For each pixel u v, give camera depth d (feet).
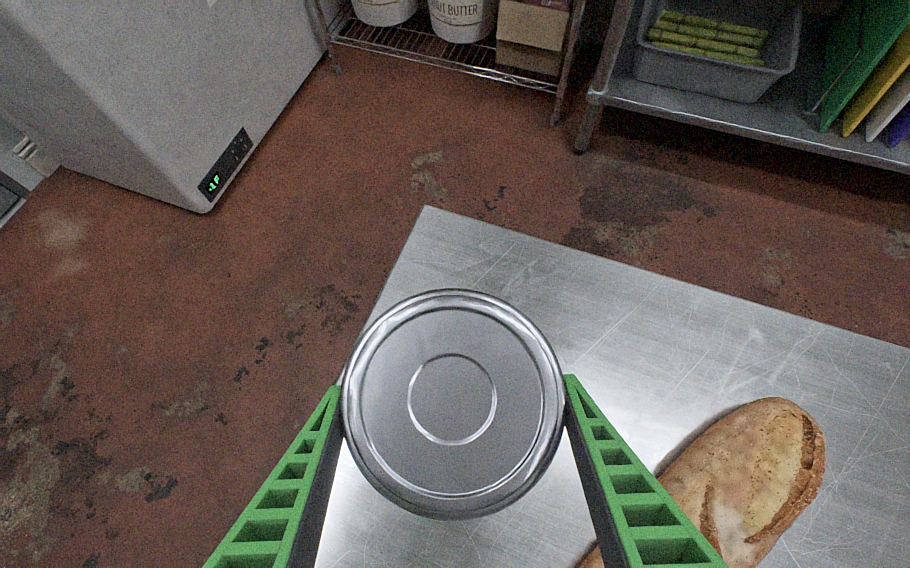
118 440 3.841
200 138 4.263
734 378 1.032
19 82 3.520
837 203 4.473
